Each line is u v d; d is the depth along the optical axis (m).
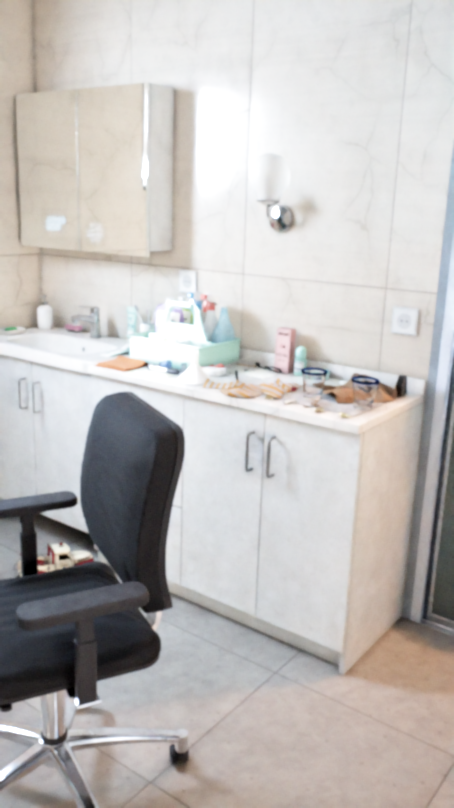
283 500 2.372
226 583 2.593
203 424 2.515
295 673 2.391
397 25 2.337
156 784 1.918
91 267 3.375
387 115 2.412
